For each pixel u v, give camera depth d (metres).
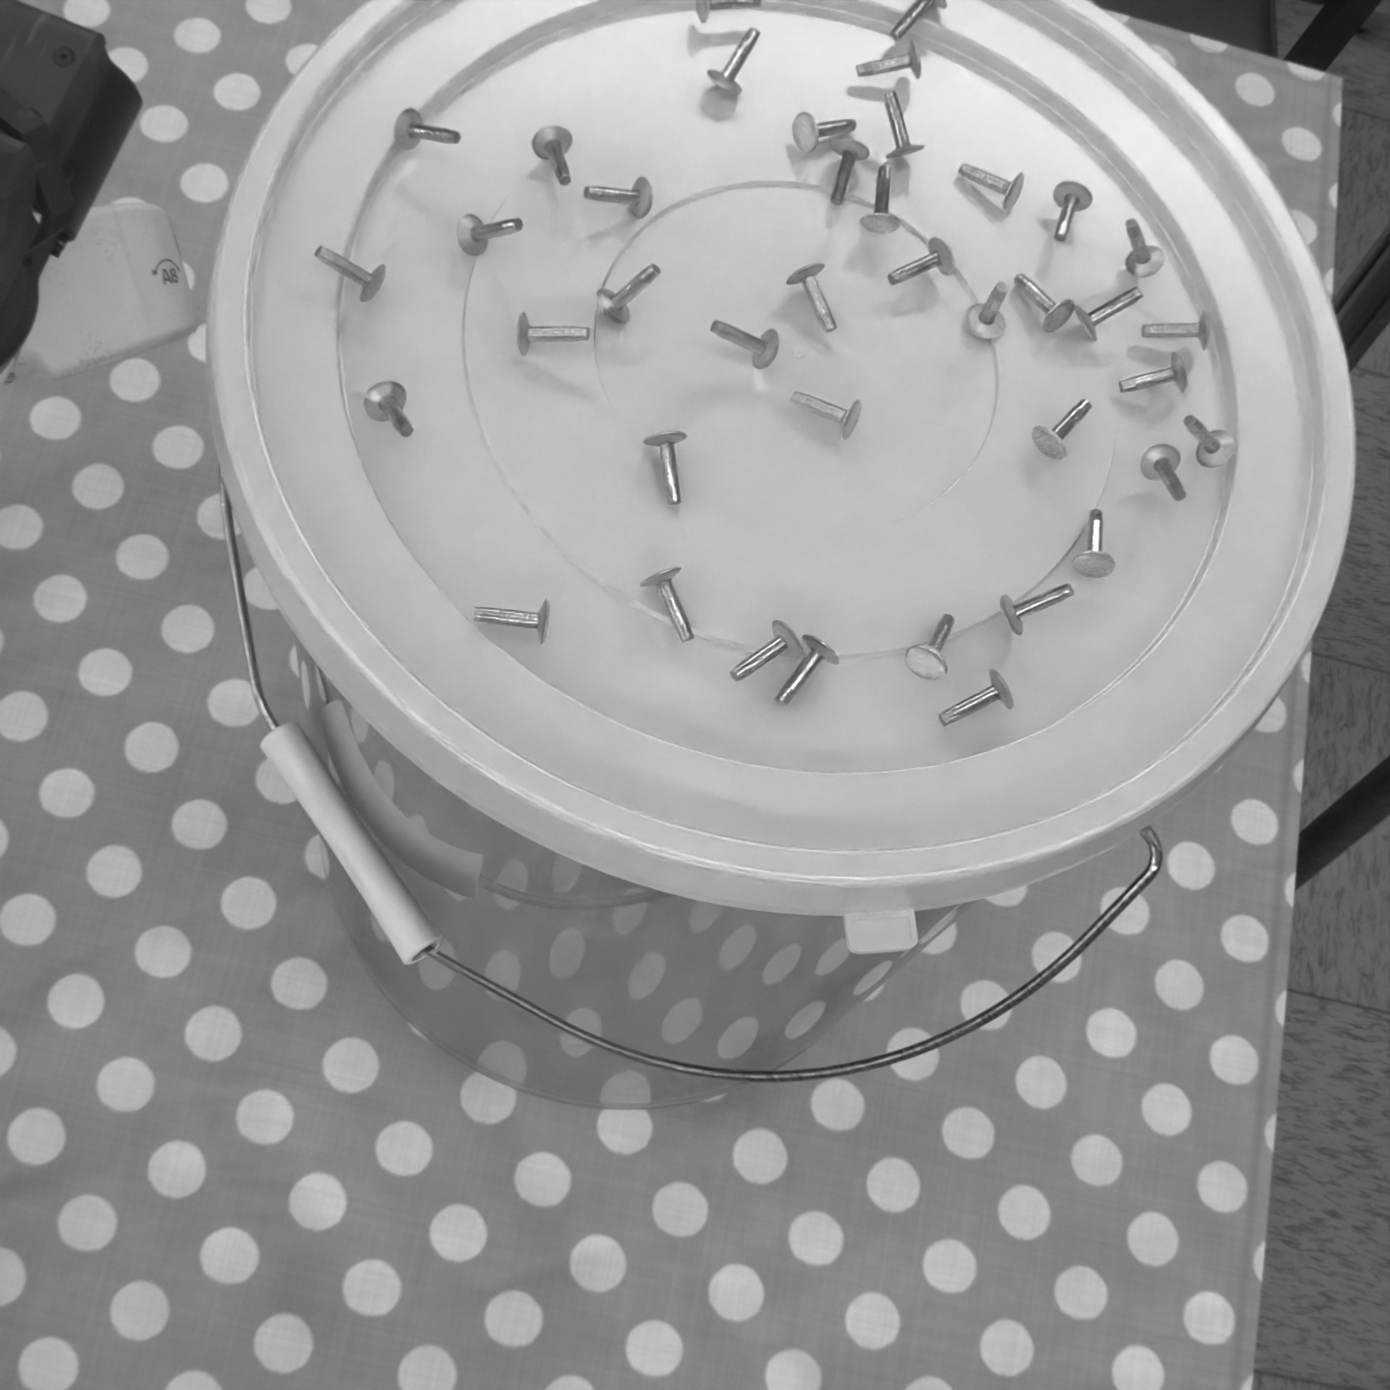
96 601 0.960
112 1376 0.837
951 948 0.965
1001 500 0.618
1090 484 0.625
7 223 0.639
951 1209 0.919
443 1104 0.901
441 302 0.614
